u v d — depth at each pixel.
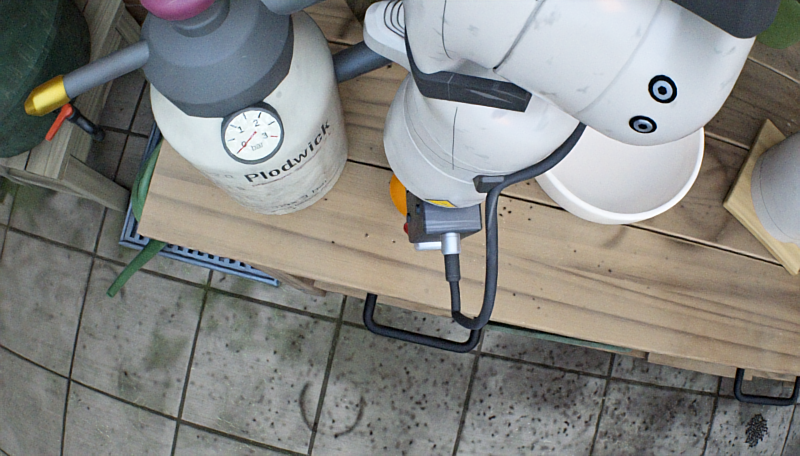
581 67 0.154
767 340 0.497
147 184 1.132
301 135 0.370
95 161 1.431
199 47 0.292
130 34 1.202
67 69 0.996
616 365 1.355
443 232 0.347
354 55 0.419
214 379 1.345
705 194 0.521
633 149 0.517
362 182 0.519
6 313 1.360
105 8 1.116
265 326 1.367
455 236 0.352
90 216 1.407
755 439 1.310
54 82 0.289
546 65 0.159
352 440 1.324
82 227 1.402
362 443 1.323
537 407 1.338
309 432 1.327
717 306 0.502
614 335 0.498
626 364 1.356
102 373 1.340
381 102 0.532
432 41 0.174
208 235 0.511
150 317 1.366
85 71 0.294
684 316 0.501
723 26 0.122
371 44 0.332
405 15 0.176
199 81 0.299
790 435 1.313
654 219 0.516
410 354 1.359
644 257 0.510
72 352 1.350
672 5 0.140
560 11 0.145
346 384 1.346
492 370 1.352
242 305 1.374
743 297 0.504
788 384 1.305
